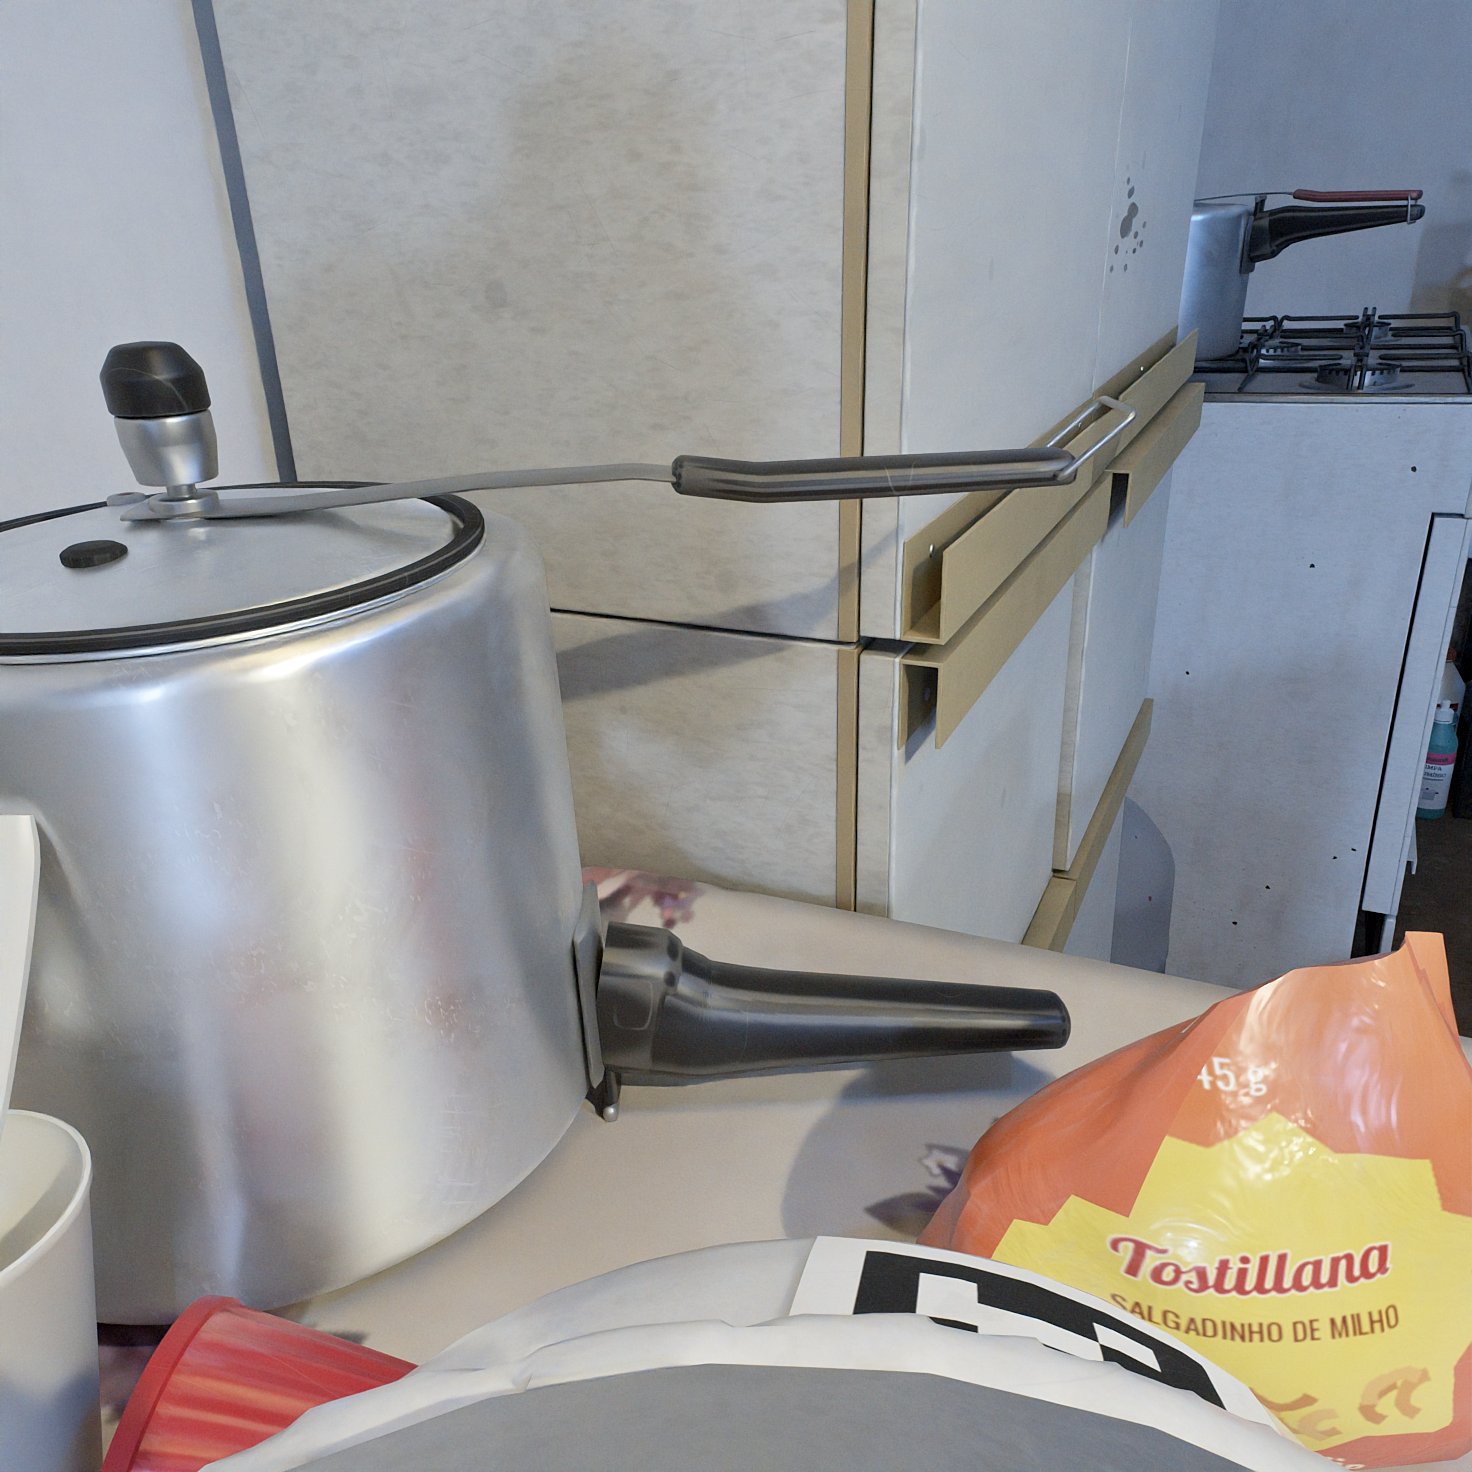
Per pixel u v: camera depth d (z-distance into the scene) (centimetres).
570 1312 8.2
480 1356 8.1
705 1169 48.6
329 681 36.4
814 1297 7.6
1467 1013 196.7
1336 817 178.1
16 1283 31.5
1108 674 111.7
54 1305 32.9
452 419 62.4
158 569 38.4
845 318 53.2
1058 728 99.5
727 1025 49.5
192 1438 32.3
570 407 59.7
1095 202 82.8
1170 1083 36.4
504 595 41.2
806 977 51.2
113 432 60.0
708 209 54.0
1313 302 277.3
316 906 38.1
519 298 58.8
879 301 52.7
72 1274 33.4
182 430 41.5
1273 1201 35.4
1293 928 185.8
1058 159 71.8
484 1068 43.5
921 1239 41.3
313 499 43.3
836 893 63.1
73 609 36.6
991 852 82.3
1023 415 73.3
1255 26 265.9
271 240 62.9
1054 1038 50.1
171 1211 40.2
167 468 41.7
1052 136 69.7
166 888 36.5
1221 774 182.0
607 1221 46.4
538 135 55.9
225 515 42.5
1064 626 95.6
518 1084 45.0
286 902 37.6
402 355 62.2
